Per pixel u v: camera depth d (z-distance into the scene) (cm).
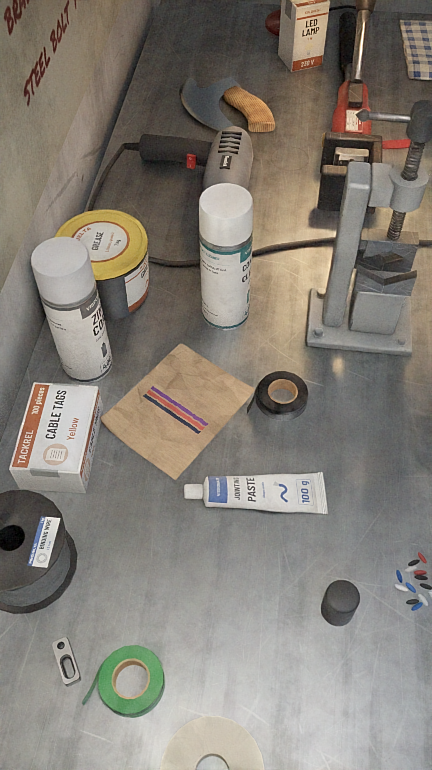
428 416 87.7
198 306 98.5
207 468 83.7
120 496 81.6
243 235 82.5
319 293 97.1
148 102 126.9
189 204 110.9
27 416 82.1
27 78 79.6
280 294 99.7
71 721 67.8
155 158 115.2
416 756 65.9
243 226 81.4
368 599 74.5
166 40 139.0
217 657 71.2
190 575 76.1
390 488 82.0
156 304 98.8
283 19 128.6
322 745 66.5
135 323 96.8
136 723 67.7
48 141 88.3
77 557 77.4
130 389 90.4
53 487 81.1
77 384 90.9
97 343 85.7
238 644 71.9
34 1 79.2
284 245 104.4
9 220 78.8
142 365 92.6
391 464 83.8
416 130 69.8
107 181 114.3
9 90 75.1
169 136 114.2
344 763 65.6
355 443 85.5
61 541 70.6
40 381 91.2
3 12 71.7
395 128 121.9
